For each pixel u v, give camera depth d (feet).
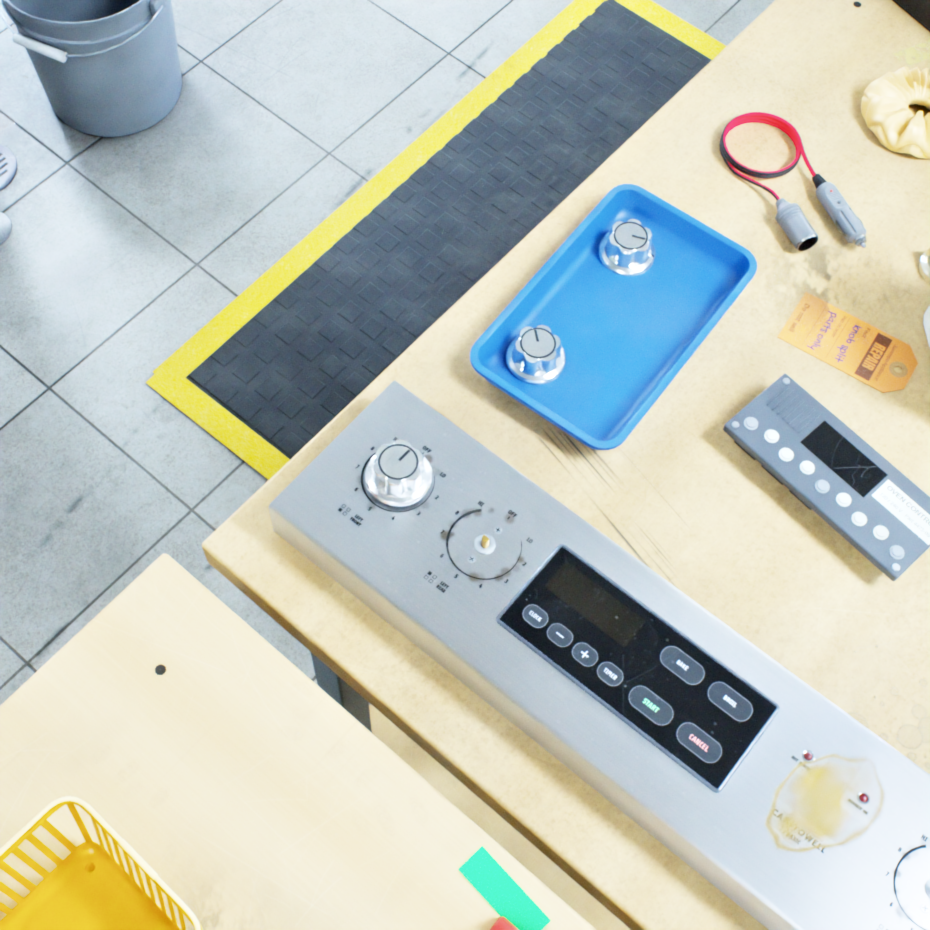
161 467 6.812
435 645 3.337
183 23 8.254
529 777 3.311
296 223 7.565
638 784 3.148
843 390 3.870
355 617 3.493
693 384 3.863
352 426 3.573
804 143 4.304
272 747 3.193
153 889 3.031
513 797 3.286
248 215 7.580
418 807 3.138
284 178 7.713
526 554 3.415
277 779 3.157
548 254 4.062
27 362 7.077
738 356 3.913
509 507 3.476
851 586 3.582
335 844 3.091
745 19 8.432
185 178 7.689
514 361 3.831
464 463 3.532
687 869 3.219
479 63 8.181
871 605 3.558
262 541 3.585
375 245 7.499
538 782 3.306
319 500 3.467
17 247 7.422
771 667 3.295
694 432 3.788
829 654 3.489
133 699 3.236
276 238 7.511
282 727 3.216
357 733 3.216
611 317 3.947
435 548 3.415
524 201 7.680
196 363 7.100
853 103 4.391
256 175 7.716
